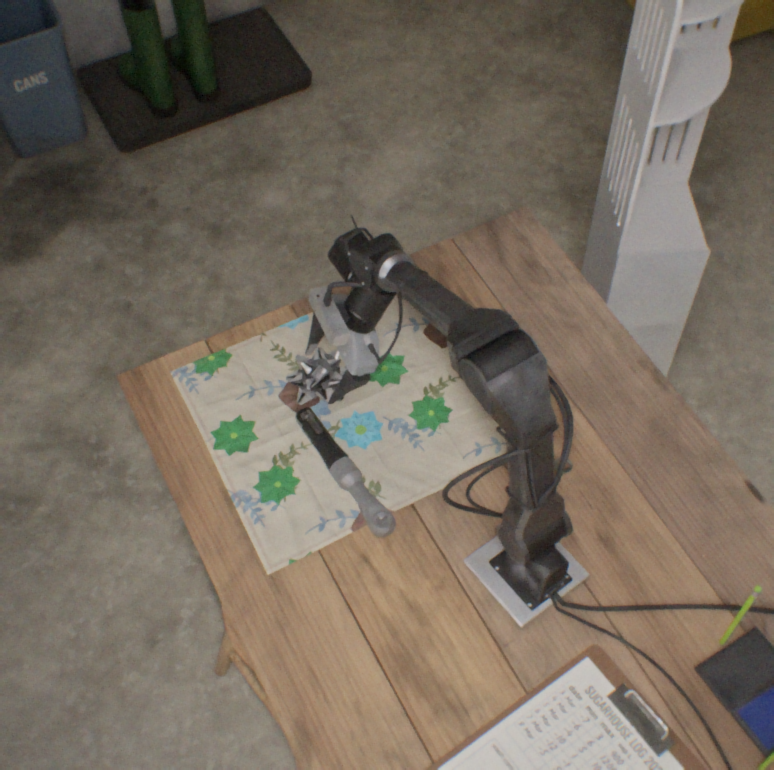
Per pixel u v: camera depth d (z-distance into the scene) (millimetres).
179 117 3151
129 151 3115
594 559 1574
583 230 2926
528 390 1264
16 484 2530
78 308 2815
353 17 3440
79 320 2793
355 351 1554
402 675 1485
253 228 2955
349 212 2980
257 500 1638
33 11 3048
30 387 2680
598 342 1788
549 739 1428
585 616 1526
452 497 1635
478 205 2984
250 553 1591
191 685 2257
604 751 1418
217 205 3005
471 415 1713
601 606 1527
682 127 2101
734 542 1584
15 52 2823
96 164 3103
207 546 1599
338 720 1453
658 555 1575
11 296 2841
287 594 1554
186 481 1660
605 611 1530
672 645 1500
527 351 1265
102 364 2714
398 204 2992
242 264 2885
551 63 3300
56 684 2264
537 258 1890
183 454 1686
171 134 3139
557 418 1708
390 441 1690
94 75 3257
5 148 3147
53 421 2624
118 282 2860
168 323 2781
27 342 2757
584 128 3141
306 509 1628
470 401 1728
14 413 2639
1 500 2507
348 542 1597
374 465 1667
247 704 2232
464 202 2991
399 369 1765
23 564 2417
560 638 1509
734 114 3160
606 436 1688
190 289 2842
